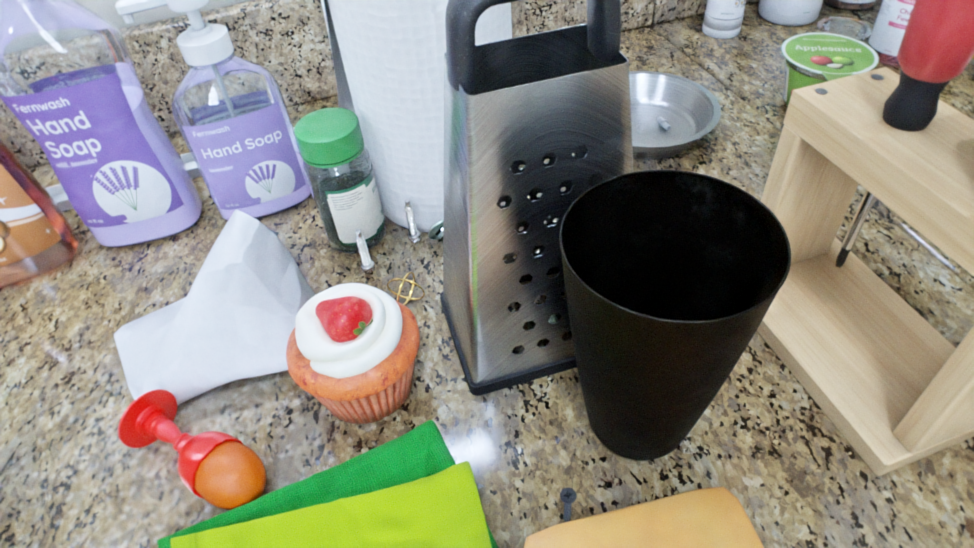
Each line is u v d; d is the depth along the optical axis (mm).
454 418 365
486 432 357
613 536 281
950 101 556
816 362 357
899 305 381
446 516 306
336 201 429
